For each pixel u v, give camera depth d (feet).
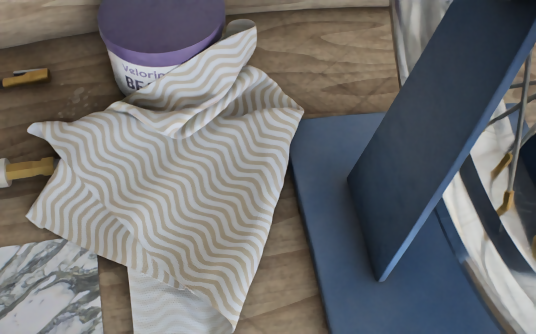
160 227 1.358
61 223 1.366
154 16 1.340
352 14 1.770
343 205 1.381
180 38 1.306
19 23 1.559
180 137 1.426
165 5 1.360
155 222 1.357
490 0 0.616
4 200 1.410
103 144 1.416
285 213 1.423
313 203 1.380
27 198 1.415
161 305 1.267
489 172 1.134
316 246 1.329
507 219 1.066
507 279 1.001
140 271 1.296
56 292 1.300
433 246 1.341
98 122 1.424
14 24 1.557
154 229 1.349
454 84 0.765
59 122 1.425
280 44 1.686
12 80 1.546
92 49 1.654
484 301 1.004
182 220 1.385
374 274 1.297
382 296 1.279
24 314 1.271
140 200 1.367
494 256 1.050
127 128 1.441
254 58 1.654
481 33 0.658
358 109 1.583
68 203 1.375
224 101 1.415
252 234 1.338
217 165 1.454
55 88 1.581
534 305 0.932
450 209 1.136
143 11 1.348
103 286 1.318
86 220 1.369
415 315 1.261
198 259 1.318
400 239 1.096
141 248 1.324
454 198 1.148
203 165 1.451
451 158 0.820
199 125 1.418
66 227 1.364
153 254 1.322
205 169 1.447
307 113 1.567
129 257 1.309
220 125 1.472
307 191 1.394
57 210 1.372
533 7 0.533
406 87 0.941
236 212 1.385
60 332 1.257
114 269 1.338
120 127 1.436
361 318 1.254
